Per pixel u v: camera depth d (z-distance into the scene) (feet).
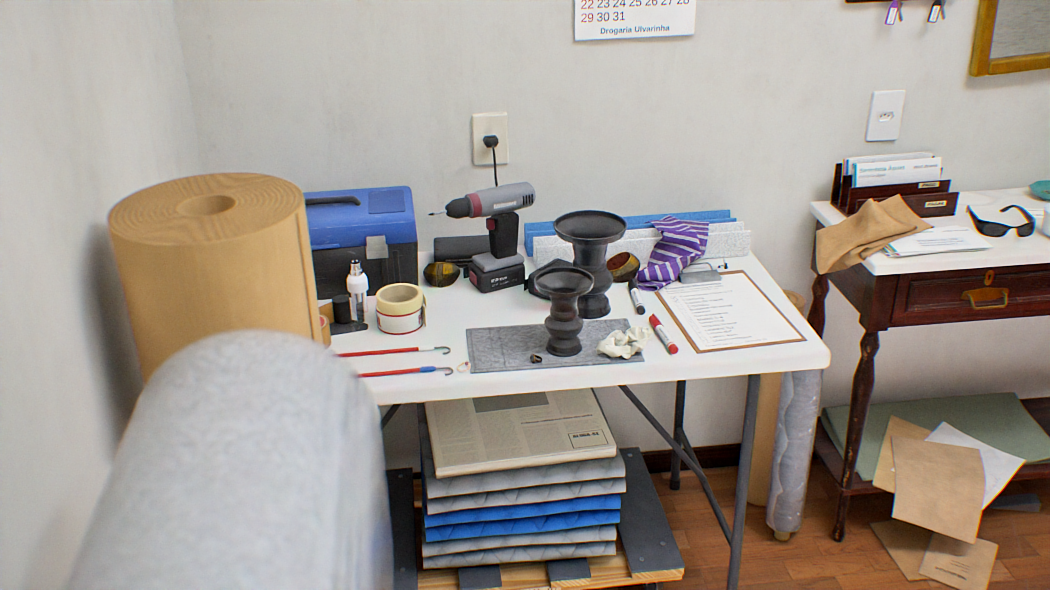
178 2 6.760
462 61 7.183
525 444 7.124
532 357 6.184
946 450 8.363
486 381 6.075
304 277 4.702
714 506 7.642
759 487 8.583
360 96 7.207
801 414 7.596
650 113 7.545
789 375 7.516
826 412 8.828
